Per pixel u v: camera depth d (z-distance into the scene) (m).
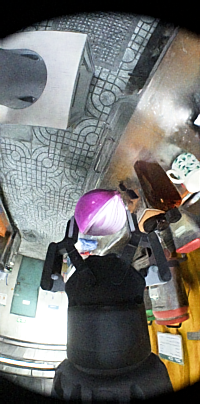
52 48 0.185
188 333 0.263
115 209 0.154
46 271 0.114
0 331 1.744
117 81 0.656
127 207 0.509
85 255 0.949
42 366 0.880
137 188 0.431
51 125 0.409
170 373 0.314
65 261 3.851
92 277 0.101
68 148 1.096
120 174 0.385
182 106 0.216
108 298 0.093
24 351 1.388
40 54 0.194
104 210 0.156
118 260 0.119
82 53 0.219
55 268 0.123
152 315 0.524
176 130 0.268
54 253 0.129
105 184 0.415
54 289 0.106
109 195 0.142
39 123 0.395
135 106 0.244
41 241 2.660
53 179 1.369
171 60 0.135
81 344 0.052
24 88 0.227
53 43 0.172
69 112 0.385
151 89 0.195
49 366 0.922
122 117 0.375
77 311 0.072
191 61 0.124
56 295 3.205
